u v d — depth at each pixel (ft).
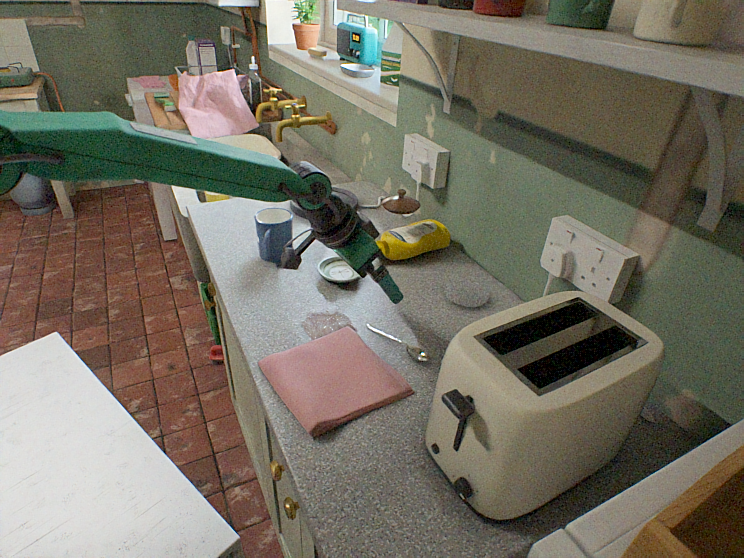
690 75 1.234
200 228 3.664
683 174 1.989
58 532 1.893
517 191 2.916
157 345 6.848
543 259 2.588
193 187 1.636
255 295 2.956
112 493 2.051
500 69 2.816
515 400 1.496
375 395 2.274
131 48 10.213
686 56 1.233
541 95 2.582
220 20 9.314
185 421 5.738
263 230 3.142
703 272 2.002
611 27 1.986
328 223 2.068
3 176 1.305
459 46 3.101
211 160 1.621
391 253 3.317
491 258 3.289
